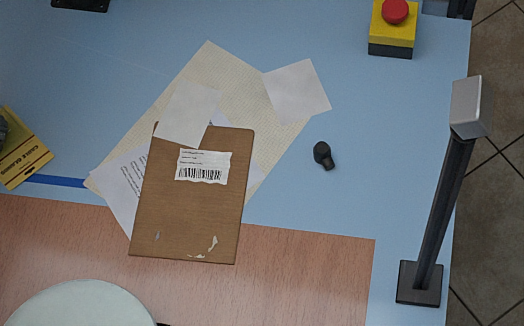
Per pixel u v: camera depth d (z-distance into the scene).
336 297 1.088
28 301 1.021
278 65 1.221
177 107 1.192
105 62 1.221
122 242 1.115
